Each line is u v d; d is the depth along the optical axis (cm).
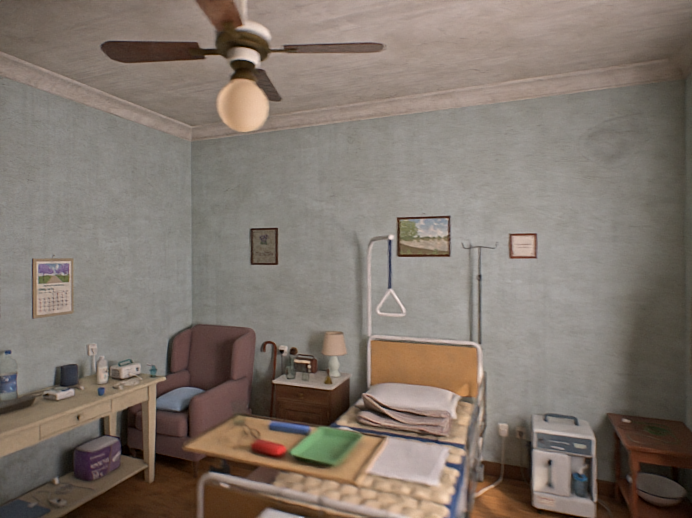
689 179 272.3
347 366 367.3
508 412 319.7
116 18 225.4
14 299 277.8
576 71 292.8
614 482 294.2
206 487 162.1
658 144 284.6
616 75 289.9
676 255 281.2
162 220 393.9
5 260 273.0
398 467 216.0
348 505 141.1
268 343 394.5
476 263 327.7
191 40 248.8
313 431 200.2
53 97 301.5
